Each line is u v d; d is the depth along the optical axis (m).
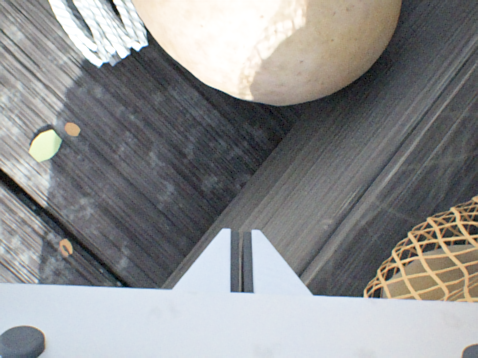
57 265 0.395
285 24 0.324
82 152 0.400
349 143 0.362
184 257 0.418
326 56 0.336
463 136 0.331
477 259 0.286
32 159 0.392
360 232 0.316
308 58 0.333
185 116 0.417
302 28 0.326
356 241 0.315
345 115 0.389
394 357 0.121
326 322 0.127
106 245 0.404
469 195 0.332
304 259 0.317
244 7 0.322
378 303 0.132
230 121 0.425
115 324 0.124
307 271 0.314
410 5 0.430
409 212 0.323
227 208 0.419
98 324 0.124
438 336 0.126
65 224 0.399
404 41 0.400
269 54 0.330
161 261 0.414
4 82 0.387
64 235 1.215
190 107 0.418
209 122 0.421
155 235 0.413
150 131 0.411
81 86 0.400
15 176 0.390
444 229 0.315
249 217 0.388
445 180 0.328
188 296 0.132
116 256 0.406
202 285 0.179
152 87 0.411
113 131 0.405
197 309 0.129
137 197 0.409
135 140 0.409
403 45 0.397
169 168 0.415
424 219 0.325
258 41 0.327
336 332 0.125
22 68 0.390
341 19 0.331
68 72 0.397
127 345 0.120
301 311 0.130
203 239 0.413
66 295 0.130
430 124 0.326
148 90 0.411
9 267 0.388
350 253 0.314
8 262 0.388
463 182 0.331
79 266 0.399
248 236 0.203
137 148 0.409
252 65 0.334
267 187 0.398
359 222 0.315
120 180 0.406
